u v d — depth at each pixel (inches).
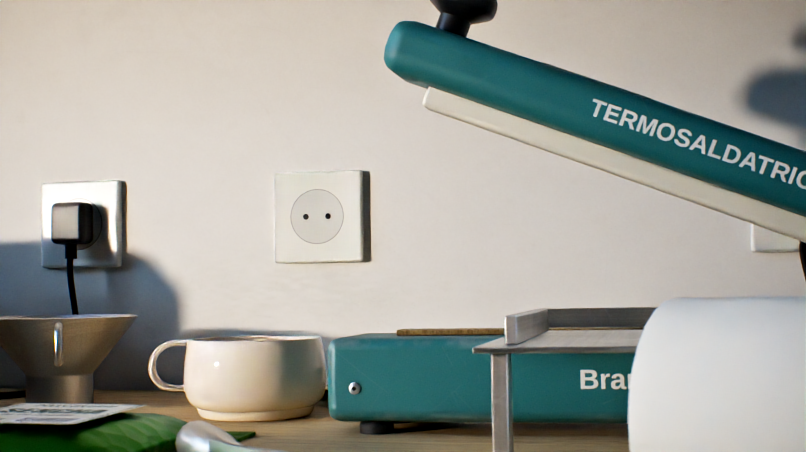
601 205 37.02
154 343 40.32
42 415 21.33
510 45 38.03
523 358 26.24
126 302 40.67
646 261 36.58
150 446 21.16
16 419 20.69
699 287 36.15
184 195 40.40
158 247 40.51
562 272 37.18
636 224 36.72
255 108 39.98
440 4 28.27
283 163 39.62
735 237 35.98
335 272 38.94
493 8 28.28
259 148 39.85
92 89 41.50
